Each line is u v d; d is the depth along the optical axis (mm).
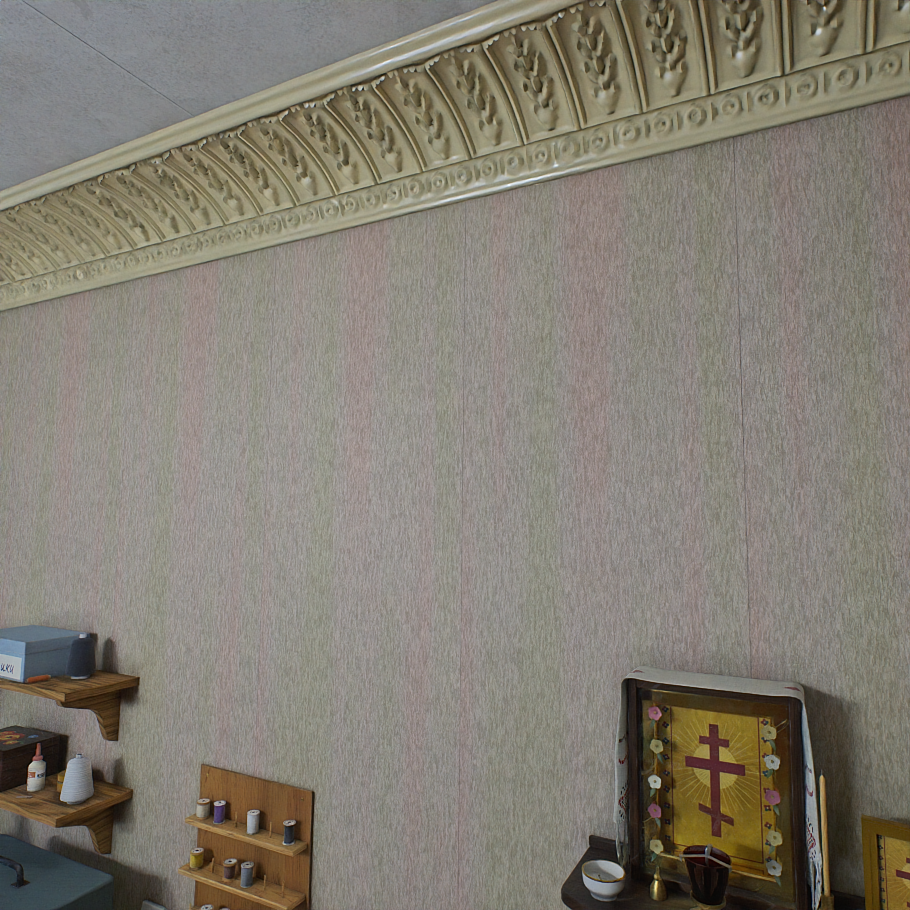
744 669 1092
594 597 1217
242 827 1510
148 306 1878
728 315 1158
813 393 1085
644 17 1081
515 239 1364
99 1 1096
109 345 1941
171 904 1619
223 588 1641
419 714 1359
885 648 1007
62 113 1399
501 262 1373
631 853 1064
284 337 1629
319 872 1432
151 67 1254
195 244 1765
